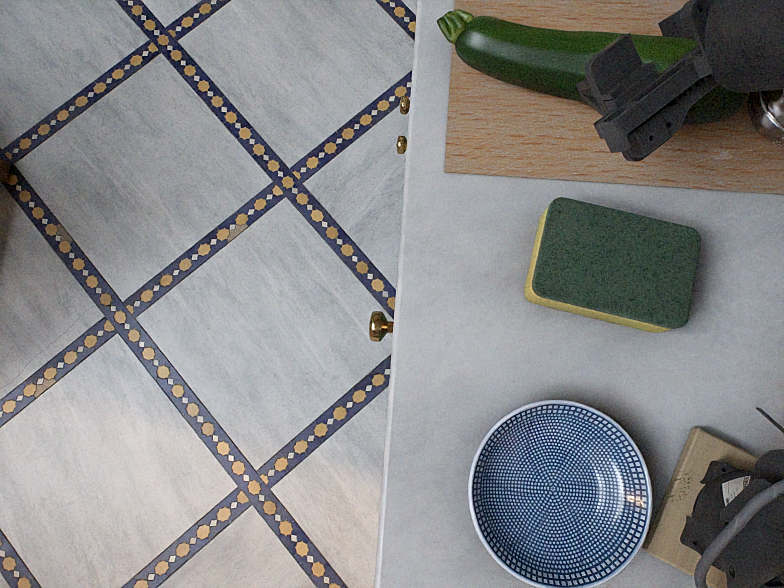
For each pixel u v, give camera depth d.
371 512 1.184
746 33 0.270
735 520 0.268
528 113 0.418
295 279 1.269
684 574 0.365
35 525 1.187
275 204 1.299
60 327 1.256
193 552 1.174
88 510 1.191
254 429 1.215
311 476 1.197
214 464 1.204
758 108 0.388
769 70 0.271
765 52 0.265
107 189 1.309
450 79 0.423
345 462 1.201
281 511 1.186
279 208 1.297
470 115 0.418
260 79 1.351
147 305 1.263
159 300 1.264
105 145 1.327
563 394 0.385
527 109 0.418
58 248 1.287
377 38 1.366
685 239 0.369
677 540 0.359
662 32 0.396
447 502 0.374
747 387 0.384
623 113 0.293
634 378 0.386
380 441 1.208
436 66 0.426
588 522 0.363
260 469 1.201
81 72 1.359
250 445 1.209
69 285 1.272
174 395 1.229
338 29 1.371
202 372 1.236
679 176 0.408
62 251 1.285
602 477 0.367
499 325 0.393
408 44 1.363
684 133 0.414
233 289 1.266
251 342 1.246
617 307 0.362
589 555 0.355
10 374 1.240
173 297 1.265
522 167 0.411
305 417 1.218
